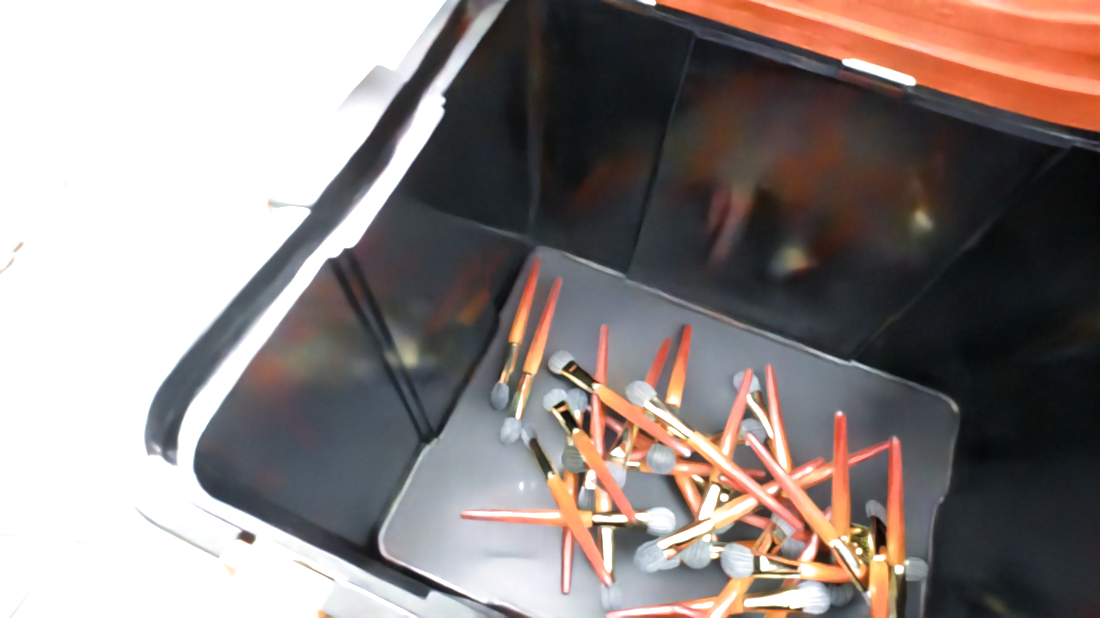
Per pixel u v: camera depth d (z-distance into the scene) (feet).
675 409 1.793
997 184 1.365
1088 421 1.498
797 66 1.336
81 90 2.499
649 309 2.108
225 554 0.802
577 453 1.770
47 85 2.501
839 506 1.604
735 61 1.380
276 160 2.378
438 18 1.286
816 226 1.655
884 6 1.024
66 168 2.323
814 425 1.944
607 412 1.935
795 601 1.574
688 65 1.432
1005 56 1.077
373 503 1.665
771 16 1.207
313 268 1.063
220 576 0.829
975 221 1.457
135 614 1.668
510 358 1.927
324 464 1.332
